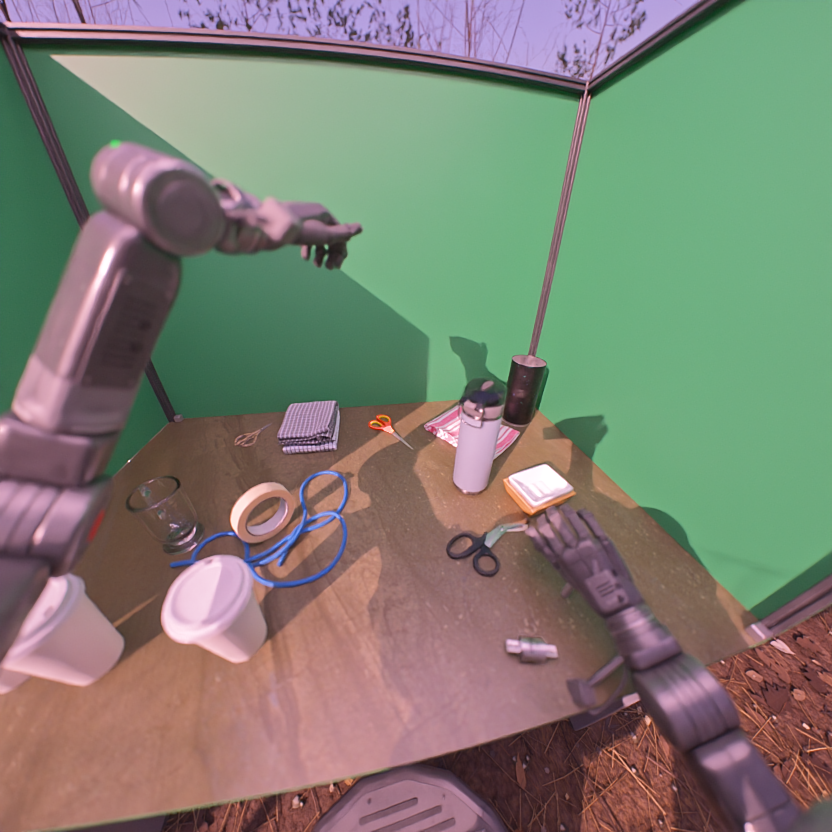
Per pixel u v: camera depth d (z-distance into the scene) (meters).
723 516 0.415
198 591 0.282
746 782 0.198
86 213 0.546
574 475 0.656
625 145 0.524
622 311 0.582
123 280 0.185
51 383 0.183
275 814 0.591
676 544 0.487
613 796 0.617
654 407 0.527
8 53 0.402
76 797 0.224
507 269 0.784
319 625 0.375
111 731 0.265
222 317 0.718
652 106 0.461
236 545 0.478
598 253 0.628
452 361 0.906
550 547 0.393
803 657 0.846
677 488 0.488
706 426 0.436
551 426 0.846
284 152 0.568
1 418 0.177
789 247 0.319
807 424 0.317
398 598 0.413
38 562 0.181
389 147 0.596
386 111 0.561
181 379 0.779
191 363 0.762
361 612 0.393
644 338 0.537
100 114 0.478
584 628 0.373
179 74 0.474
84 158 0.505
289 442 0.694
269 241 0.280
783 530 0.343
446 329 0.848
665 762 0.663
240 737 0.272
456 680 0.324
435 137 0.600
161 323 0.224
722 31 0.349
